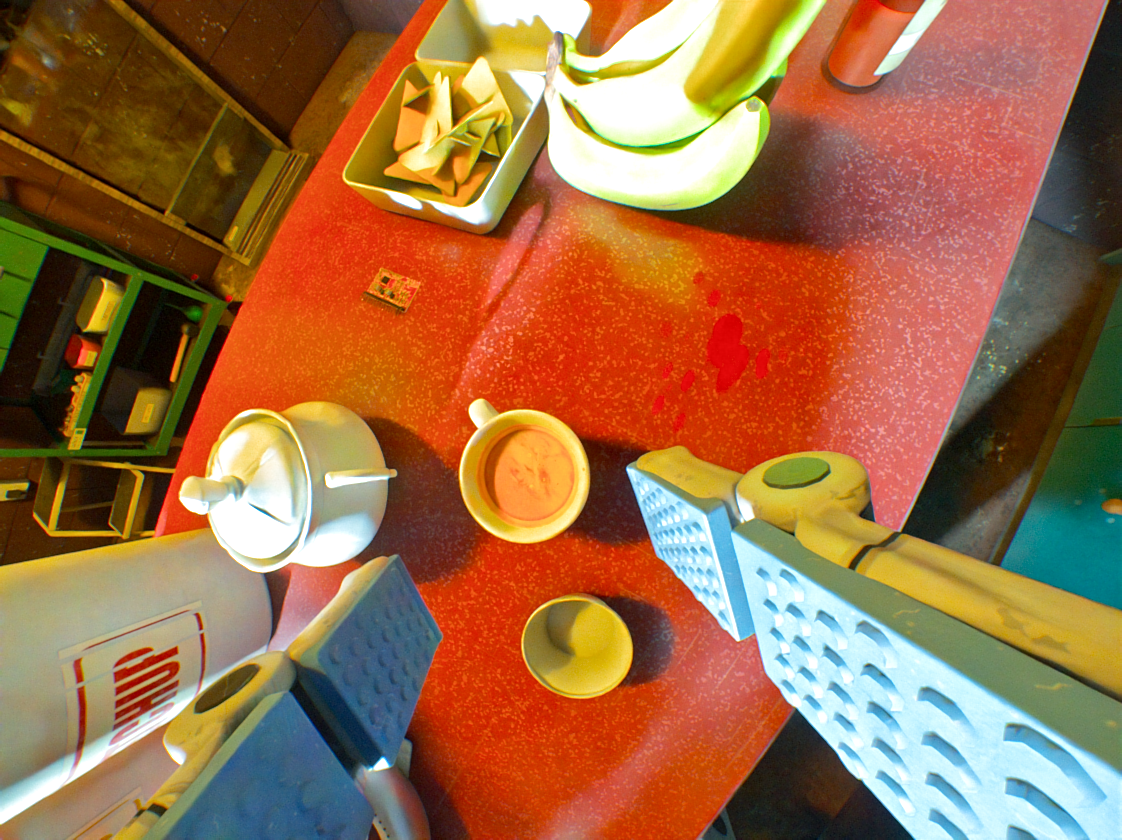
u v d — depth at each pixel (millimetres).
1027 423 860
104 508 1499
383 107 216
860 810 797
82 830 170
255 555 159
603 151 185
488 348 228
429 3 267
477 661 215
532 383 221
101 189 995
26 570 144
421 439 232
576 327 218
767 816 922
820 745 913
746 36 97
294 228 272
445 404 231
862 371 183
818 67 198
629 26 227
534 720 205
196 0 995
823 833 845
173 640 175
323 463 171
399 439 235
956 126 178
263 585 244
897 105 186
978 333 170
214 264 1525
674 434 203
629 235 216
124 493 1306
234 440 163
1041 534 720
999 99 173
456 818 210
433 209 211
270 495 155
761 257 199
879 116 188
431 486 229
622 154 184
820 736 915
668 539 63
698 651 191
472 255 235
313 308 260
